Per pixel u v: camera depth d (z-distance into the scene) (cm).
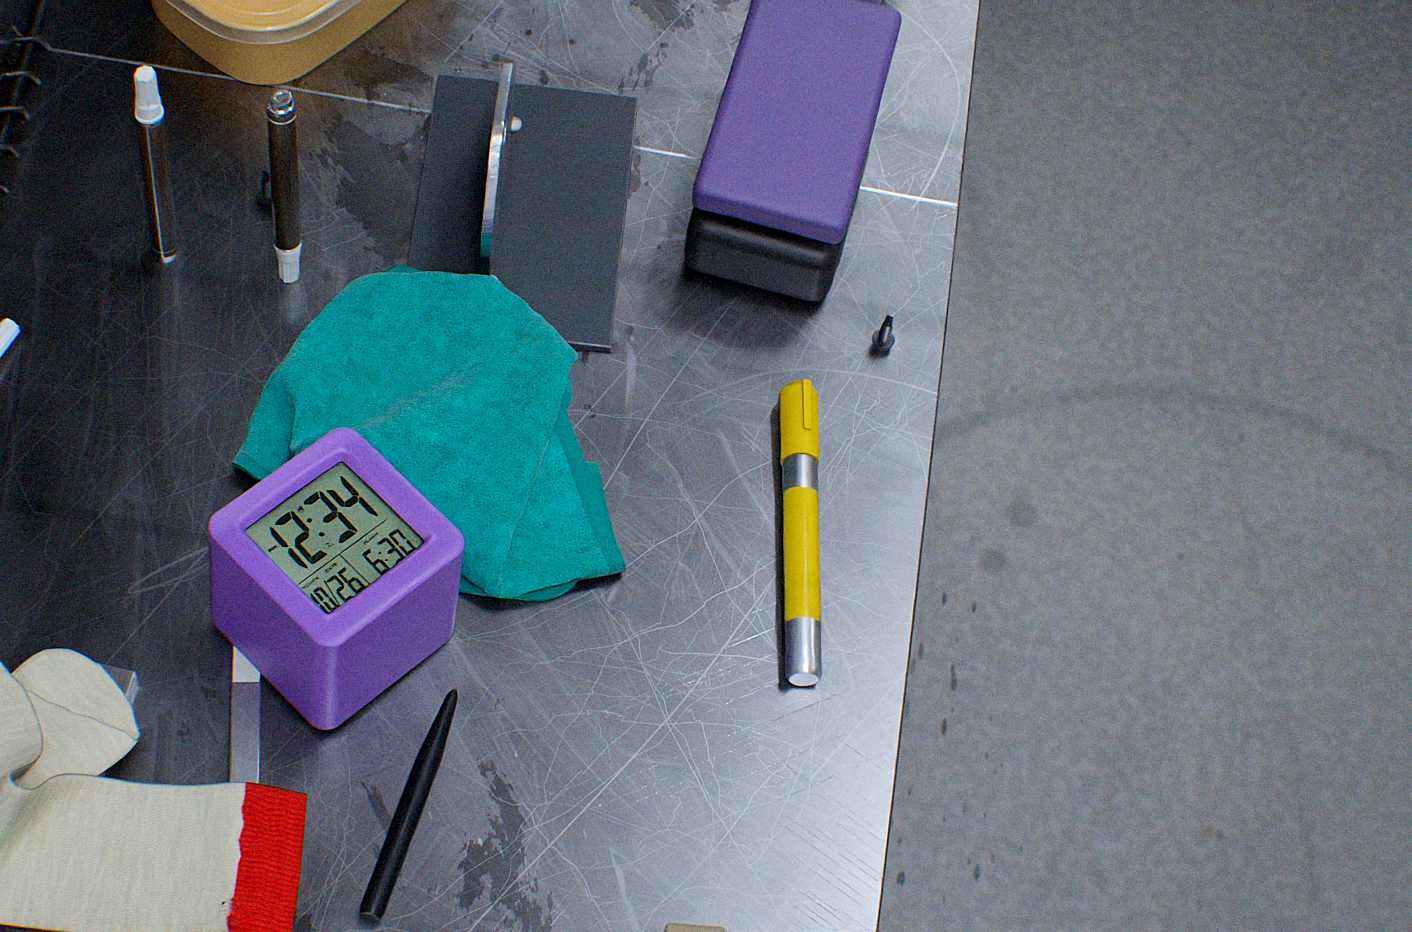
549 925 103.1
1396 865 207.9
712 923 103.9
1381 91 252.2
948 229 123.6
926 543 219.2
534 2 128.3
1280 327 235.3
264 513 103.3
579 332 117.6
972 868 203.9
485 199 114.1
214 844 102.6
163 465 112.2
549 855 104.7
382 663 105.0
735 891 104.7
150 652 107.4
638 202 122.4
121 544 109.9
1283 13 256.2
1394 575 222.6
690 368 117.8
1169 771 210.3
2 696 104.1
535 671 109.0
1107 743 211.0
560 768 106.7
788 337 119.3
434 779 105.9
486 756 106.7
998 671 213.5
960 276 234.3
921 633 214.6
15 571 108.7
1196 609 218.6
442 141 122.5
